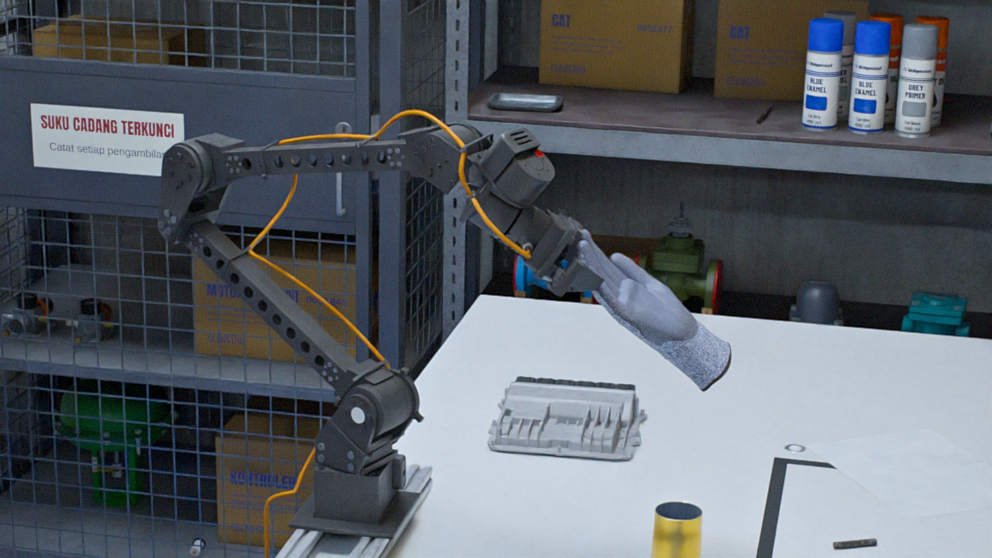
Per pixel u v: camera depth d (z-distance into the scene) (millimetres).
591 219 4165
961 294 3750
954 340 3307
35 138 3597
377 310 3909
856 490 2683
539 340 3257
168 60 3921
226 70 3486
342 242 3545
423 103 4164
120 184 3590
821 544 2512
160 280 4309
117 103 3542
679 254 3776
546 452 2768
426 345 3884
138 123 3545
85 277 4318
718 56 3791
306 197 3521
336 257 3754
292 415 4035
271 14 4175
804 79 3781
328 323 3778
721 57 3790
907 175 3485
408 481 2603
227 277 2500
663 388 3051
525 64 4092
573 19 3846
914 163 3476
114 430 4022
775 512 2605
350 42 4157
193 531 4044
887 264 4060
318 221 3531
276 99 3475
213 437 4518
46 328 3974
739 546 2501
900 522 2584
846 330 3344
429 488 2648
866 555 2484
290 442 3897
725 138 3534
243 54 4185
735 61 3789
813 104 3539
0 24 4136
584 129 3583
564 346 3231
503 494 2642
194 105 3512
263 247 3808
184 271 4371
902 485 2702
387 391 2412
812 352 3231
